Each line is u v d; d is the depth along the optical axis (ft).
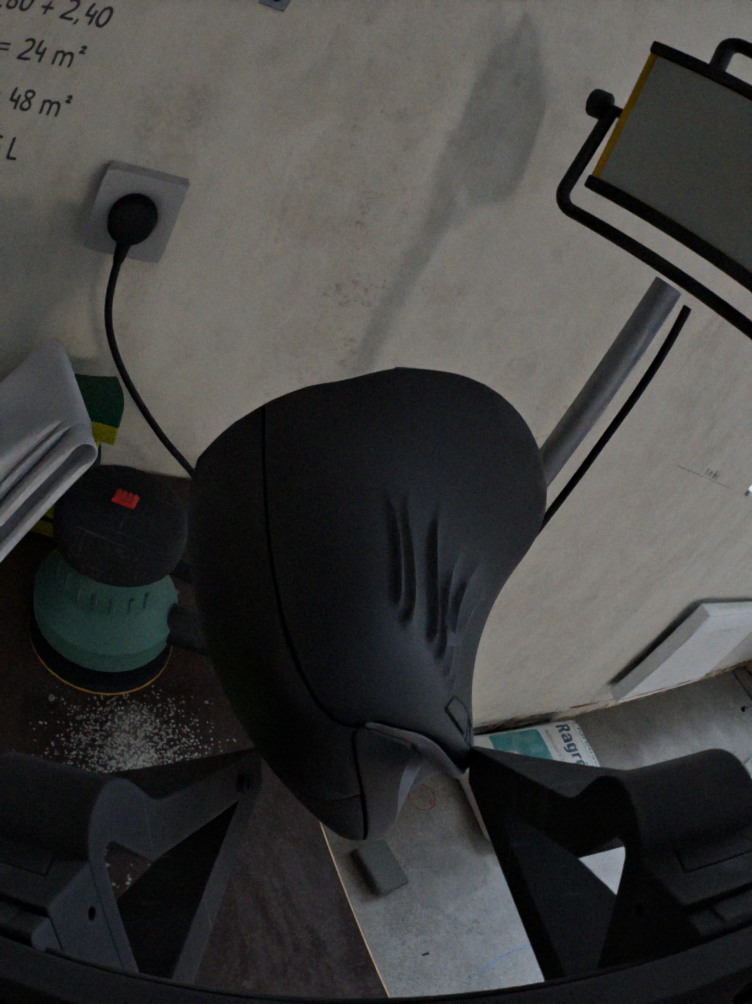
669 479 3.204
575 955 0.213
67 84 0.981
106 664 1.144
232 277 1.579
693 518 3.700
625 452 2.847
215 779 0.309
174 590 1.362
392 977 2.816
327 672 0.299
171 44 1.018
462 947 3.202
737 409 2.990
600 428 2.639
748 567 5.044
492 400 0.431
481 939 3.310
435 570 0.392
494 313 1.990
